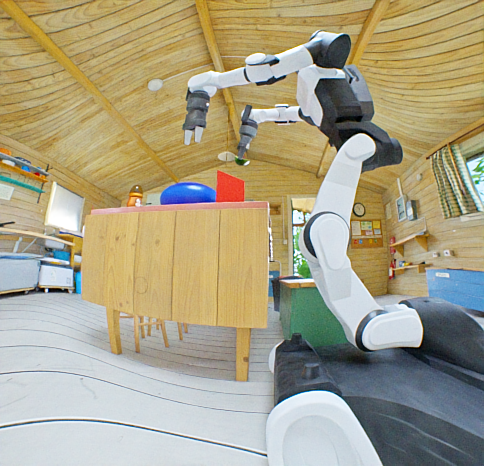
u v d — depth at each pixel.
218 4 1.492
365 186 4.079
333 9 1.337
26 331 0.994
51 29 1.504
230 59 2.144
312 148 3.581
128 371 0.734
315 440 0.318
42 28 1.501
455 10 1.307
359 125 0.679
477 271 1.479
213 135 3.726
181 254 0.820
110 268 0.855
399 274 3.028
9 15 1.421
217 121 3.397
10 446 0.458
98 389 0.565
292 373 0.469
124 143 3.196
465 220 1.827
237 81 0.714
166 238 0.843
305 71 0.708
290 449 0.319
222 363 1.030
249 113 1.069
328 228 0.583
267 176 4.545
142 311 0.793
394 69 1.562
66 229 2.820
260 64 0.630
